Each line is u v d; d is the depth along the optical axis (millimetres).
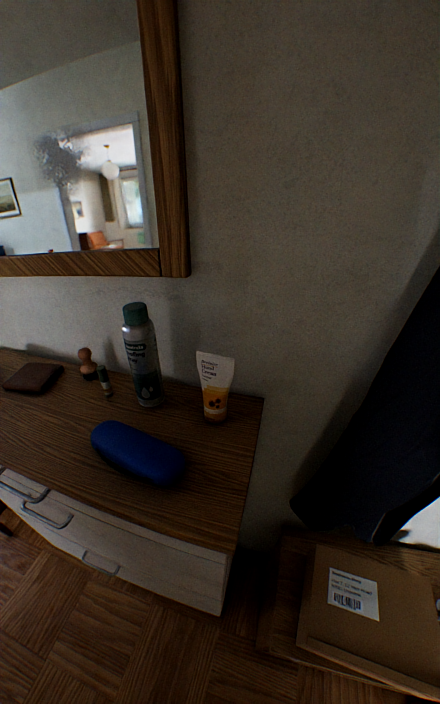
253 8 202
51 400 473
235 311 413
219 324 435
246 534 897
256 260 358
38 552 1008
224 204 327
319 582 519
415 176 243
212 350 469
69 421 425
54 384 517
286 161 277
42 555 998
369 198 271
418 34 178
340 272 330
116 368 574
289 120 251
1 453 362
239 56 229
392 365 312
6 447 372
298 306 377
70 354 600
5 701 613
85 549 711
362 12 182
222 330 440
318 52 209
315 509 525
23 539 1051
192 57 239
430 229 266
